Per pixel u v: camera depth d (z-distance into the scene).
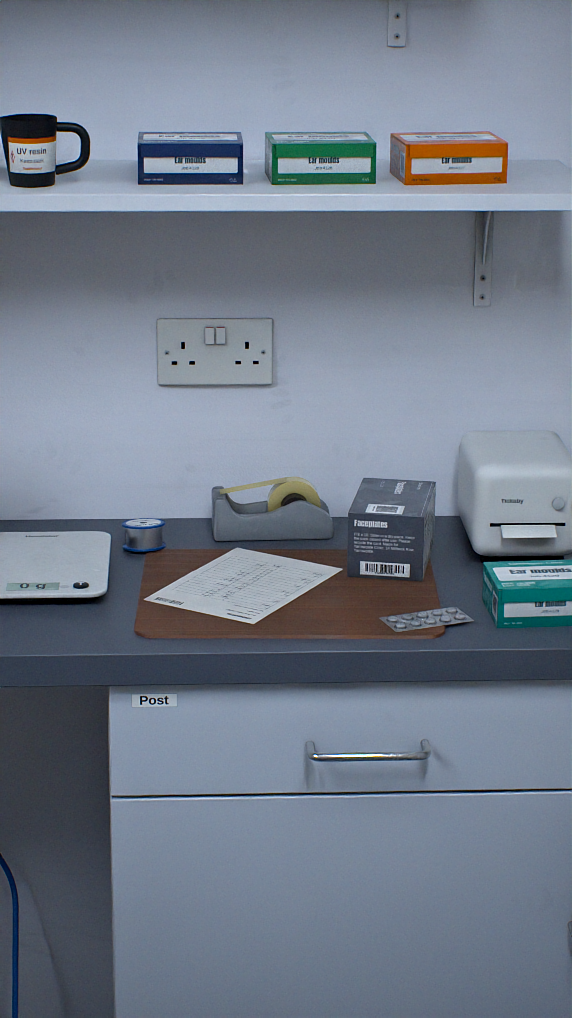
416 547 2.493
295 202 2.374
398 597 2.455
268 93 2.574
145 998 2.448
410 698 2.347
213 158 2.416
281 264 2.642
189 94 2.570
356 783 2.376
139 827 2.379
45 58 2.547
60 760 2.839
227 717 2.342
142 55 2.552
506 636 2.354
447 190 2.401
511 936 2.448
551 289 2.670
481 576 2.536
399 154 2.455
